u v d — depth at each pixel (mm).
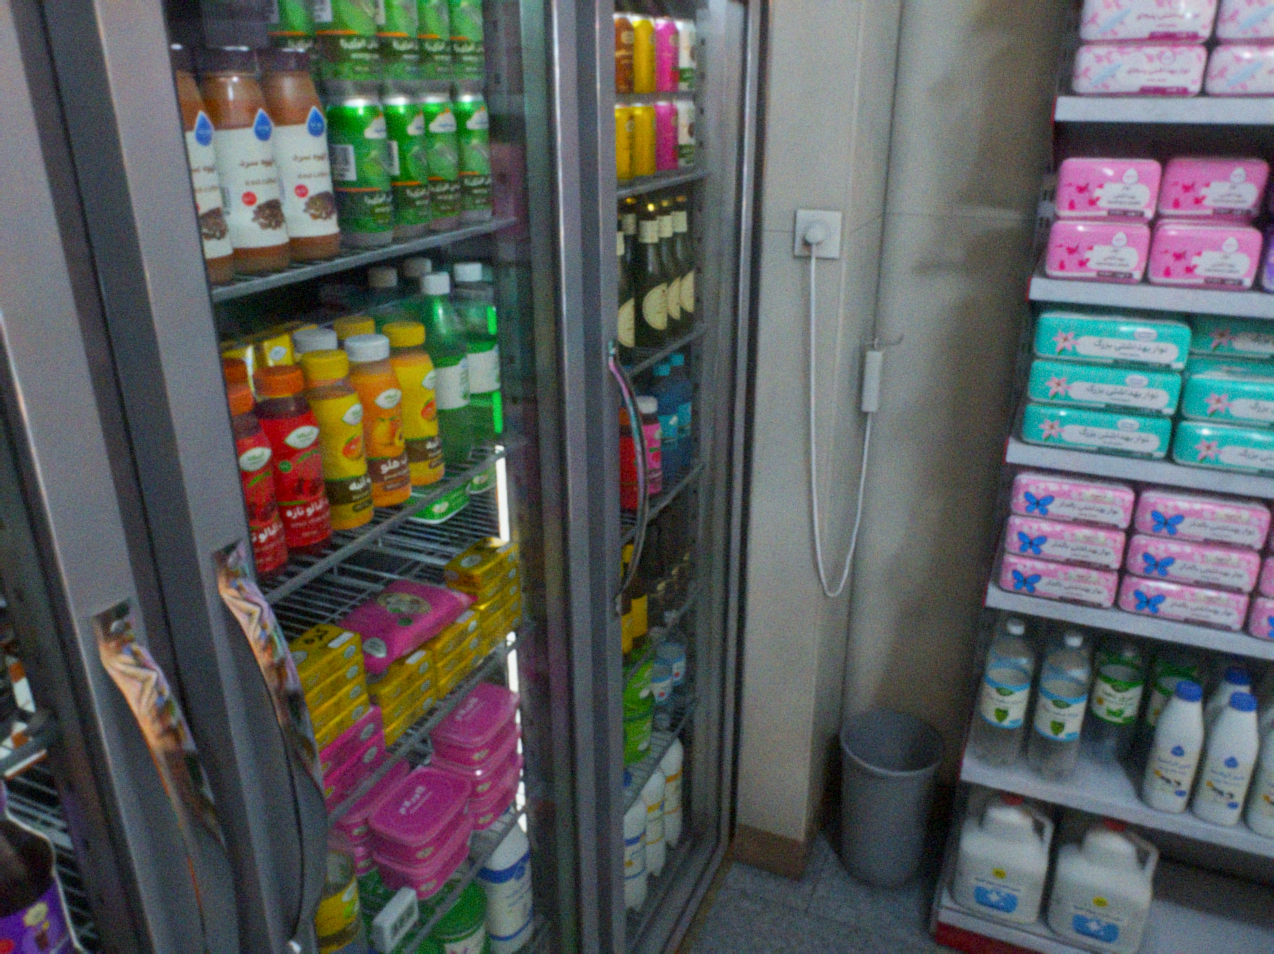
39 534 579
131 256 615
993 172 1992
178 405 653
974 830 2114
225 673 727
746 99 1594
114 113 581
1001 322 2084
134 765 663
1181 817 1863
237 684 740
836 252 1824
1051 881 2220
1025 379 2046
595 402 1266
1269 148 1748
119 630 628
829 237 1819
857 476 2275
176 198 627
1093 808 1921
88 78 580
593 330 1231
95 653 622
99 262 628
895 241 2114
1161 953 2038
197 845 665
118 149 589
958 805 2457
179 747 651
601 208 1174
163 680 649
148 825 682
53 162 602
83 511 599
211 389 676
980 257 2057
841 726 2586
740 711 2154
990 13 1899
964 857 2110
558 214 1089
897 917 2279
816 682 2185
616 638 1418
